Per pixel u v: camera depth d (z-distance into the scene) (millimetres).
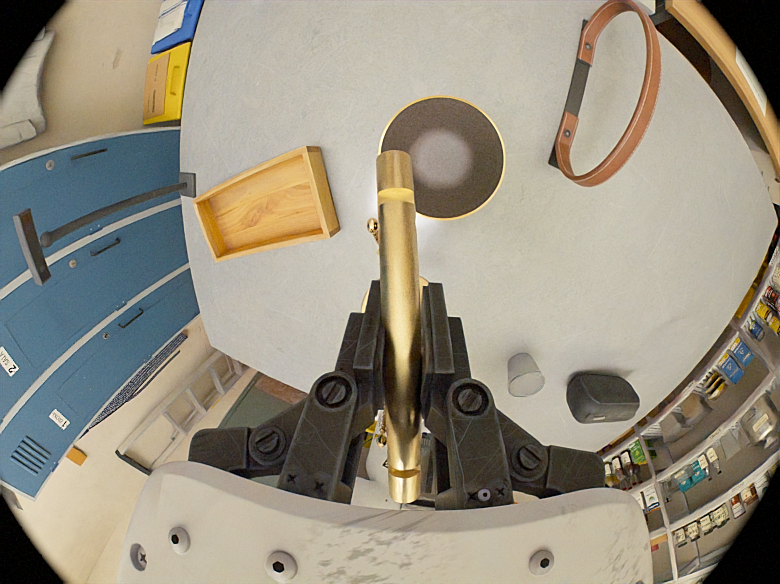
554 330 424
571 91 212
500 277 398
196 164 399
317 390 57
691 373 820
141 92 470
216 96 314
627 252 305
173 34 343
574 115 230
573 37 160
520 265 378
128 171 442
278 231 434
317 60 269
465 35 213
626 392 370
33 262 111
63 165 213
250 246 448
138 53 336
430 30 219
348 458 60
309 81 290
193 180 413
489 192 273
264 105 320
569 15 139
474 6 180
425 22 212
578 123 236
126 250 536
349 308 505
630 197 260
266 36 245
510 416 591
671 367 381
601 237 311
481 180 288
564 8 134
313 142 346
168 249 734
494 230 360
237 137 358
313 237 380
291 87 298
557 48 182
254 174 355
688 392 648
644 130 125
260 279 521
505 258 379
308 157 313
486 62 230
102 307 473
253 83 298
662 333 349
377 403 73
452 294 437
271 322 588
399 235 67
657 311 332
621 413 357
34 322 209
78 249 345
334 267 462
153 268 681
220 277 552
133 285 599
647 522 521
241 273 526
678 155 180
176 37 353
